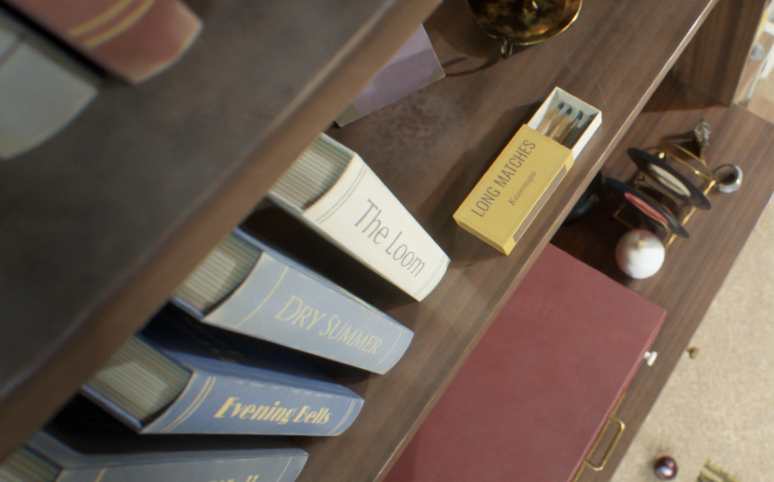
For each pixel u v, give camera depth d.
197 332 0.319
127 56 0.166
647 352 0.875
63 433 0.260
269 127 0.171
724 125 1.071
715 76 1.029
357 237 0.329
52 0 0.147
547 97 0.516
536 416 0.743
